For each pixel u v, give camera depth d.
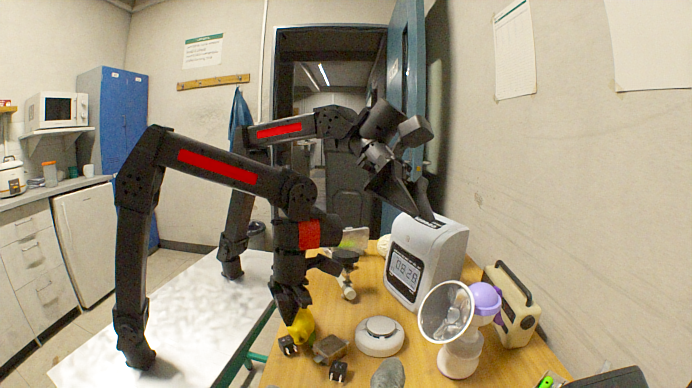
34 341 0.590
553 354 0.353
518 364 0.356
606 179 0.303
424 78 0.984
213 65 1.871
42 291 0.743
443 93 1.186
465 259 0.830
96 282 1.210
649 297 0.179
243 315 0.538
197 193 2.122
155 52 1.830
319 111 0.462
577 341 0.313
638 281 0.209
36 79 0.858
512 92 0.604
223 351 0.416
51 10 0.756
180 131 2.001
